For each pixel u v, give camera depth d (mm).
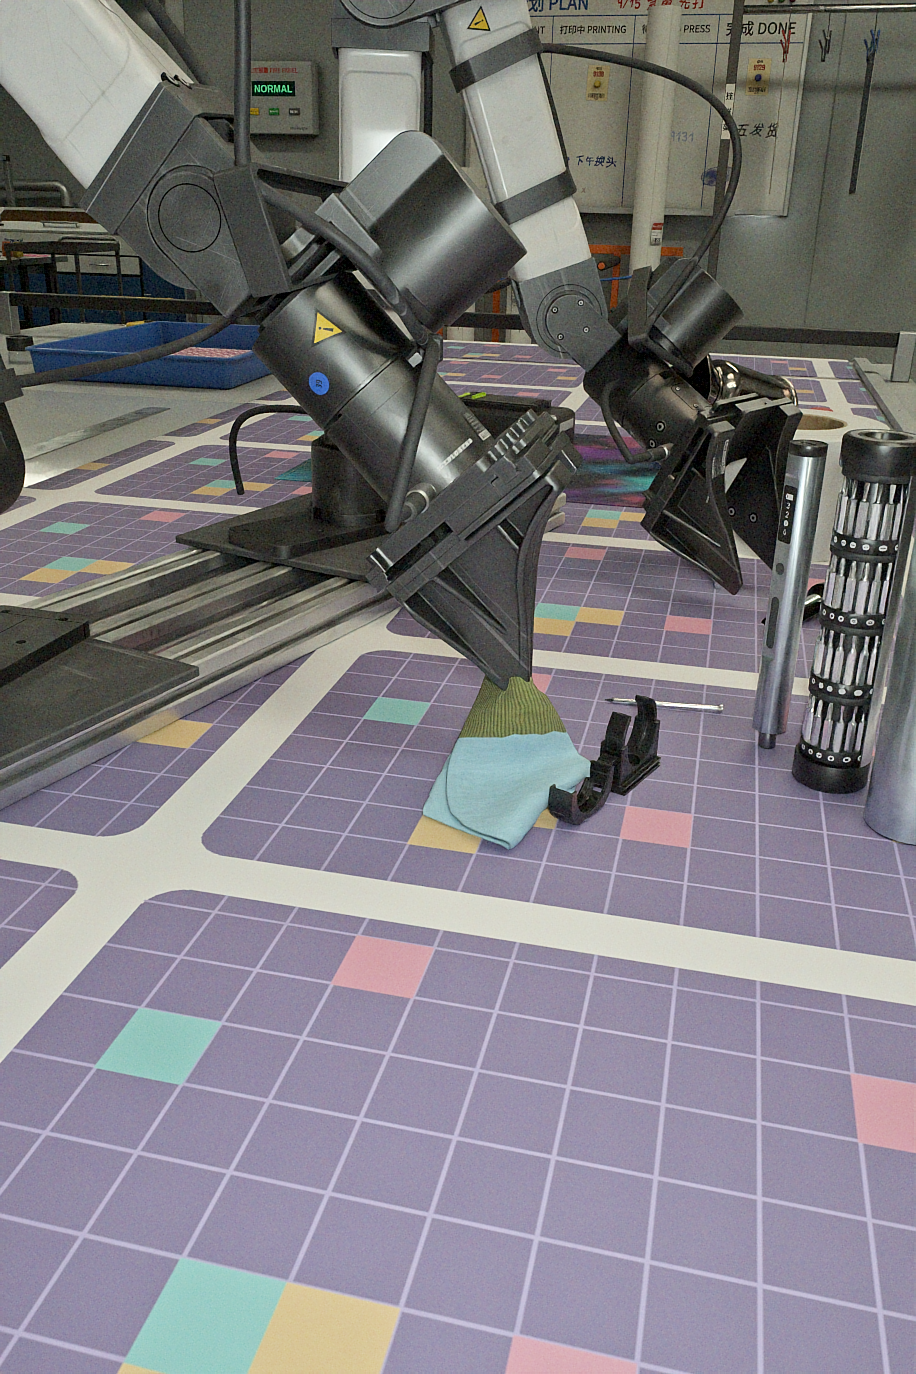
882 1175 357
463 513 499
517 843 531
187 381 1788
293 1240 330
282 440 1420
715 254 3848
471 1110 379
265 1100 381
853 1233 337
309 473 1249
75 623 666
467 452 504
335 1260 324
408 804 570
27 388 1753
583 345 832
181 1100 380
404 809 565
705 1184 352
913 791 533
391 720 662
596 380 871
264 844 532
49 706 582
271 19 4165
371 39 752
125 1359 295
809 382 2007
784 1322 309
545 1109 380
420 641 782
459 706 682
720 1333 306
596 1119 376
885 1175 357
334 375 494
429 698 692
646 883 508
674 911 488
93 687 605
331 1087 387
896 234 3953
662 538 841
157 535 1011
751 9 3566
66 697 592
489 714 570
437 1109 379
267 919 476
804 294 4091
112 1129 367
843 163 3910
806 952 464
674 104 3951
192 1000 427
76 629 660
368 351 493
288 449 1370
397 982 440
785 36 3800
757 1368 297
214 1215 337
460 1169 355
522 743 570
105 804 563
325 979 441
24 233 9429
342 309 491
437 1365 295
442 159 468
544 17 3945
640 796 583
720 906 493
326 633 766
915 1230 338
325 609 759
